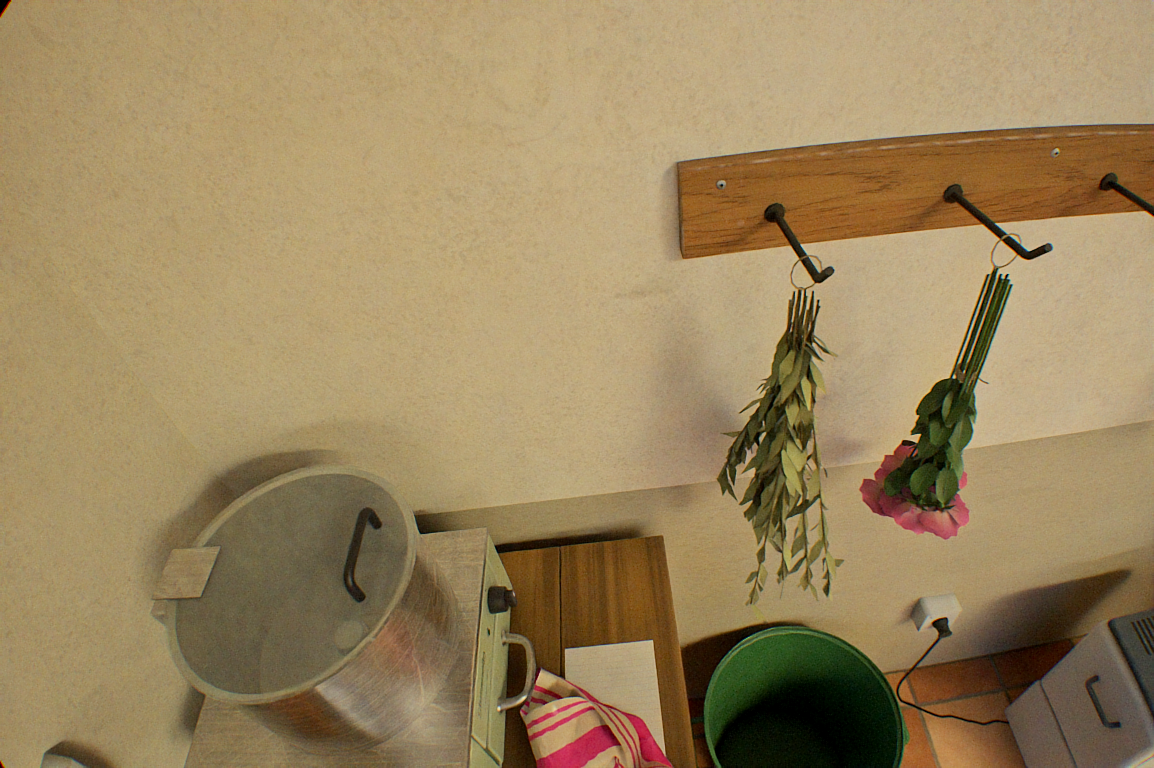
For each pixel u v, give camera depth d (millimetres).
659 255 658
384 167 575
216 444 830
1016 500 1031
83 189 561
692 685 1526
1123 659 986
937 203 601
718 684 1240
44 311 597
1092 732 1055
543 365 759
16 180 543
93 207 575
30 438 564
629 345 743
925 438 680
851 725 1320
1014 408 860
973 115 561
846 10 495
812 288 698
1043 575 1249
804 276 686
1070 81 535
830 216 608
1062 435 912
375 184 586
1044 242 664
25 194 555
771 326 734
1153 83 529
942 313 731
